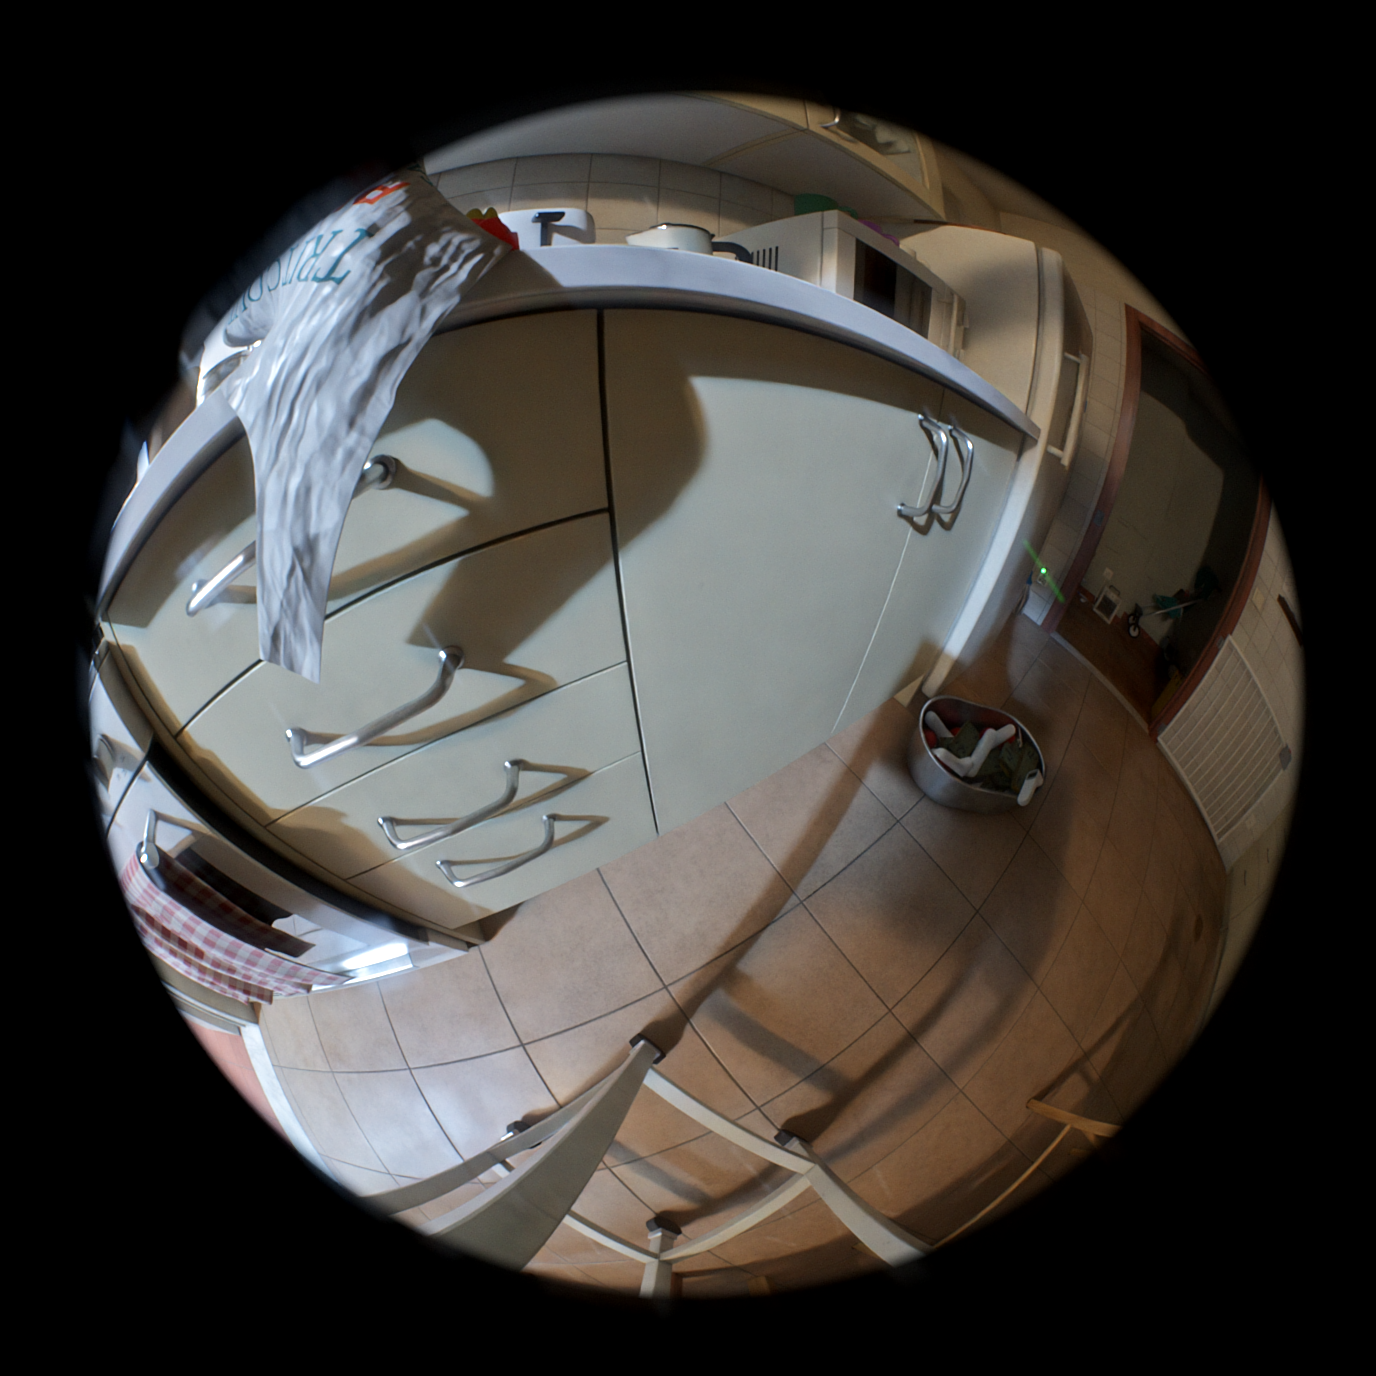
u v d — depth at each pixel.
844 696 0.698
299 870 0.235
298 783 0.196
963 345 0.443
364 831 0.273
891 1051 0.452
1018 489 0.549
